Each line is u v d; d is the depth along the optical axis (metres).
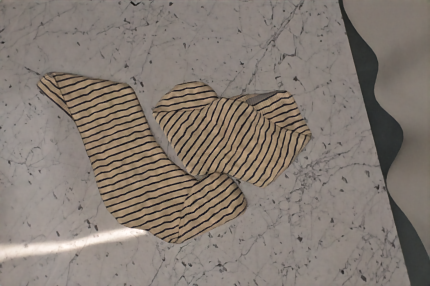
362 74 1.192
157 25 0.440
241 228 0.405
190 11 0.443
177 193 0.405
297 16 0.443
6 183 0.411
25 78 0.430
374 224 0.407
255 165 0.394
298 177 0.414
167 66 0.433
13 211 0.407
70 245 0.402
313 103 0.427
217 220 0.389
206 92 0.423
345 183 0.414
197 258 0.400
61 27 0.439
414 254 1.108
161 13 0.443
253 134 0.395
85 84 0.409
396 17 0.374
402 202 0.396
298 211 0.409
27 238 0.403
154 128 0.422
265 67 0.433
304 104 0.427
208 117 0.410
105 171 0.408
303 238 0.404
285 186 0.413
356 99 0.428
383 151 1.154
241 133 0.395
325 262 0.401
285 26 0.441
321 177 0.414
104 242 0.402
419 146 0.378
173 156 0.417
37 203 0.408
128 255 0.400
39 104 0.425
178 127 0.404
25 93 0.427
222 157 0.407
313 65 0.434
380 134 1.163
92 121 0.414
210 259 0.400
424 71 0.335
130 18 0.442
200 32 0.439
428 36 0.335
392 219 0.408
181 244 0.403
